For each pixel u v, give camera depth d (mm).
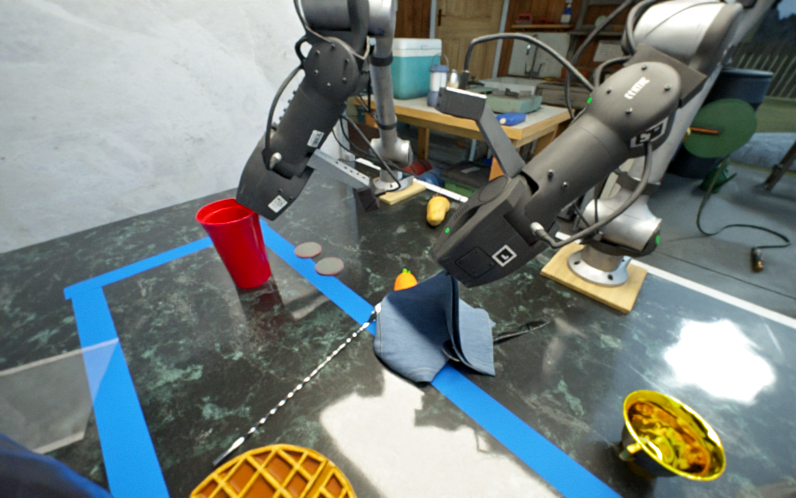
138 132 706
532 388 404
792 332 491
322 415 371
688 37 263
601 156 287
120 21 618
